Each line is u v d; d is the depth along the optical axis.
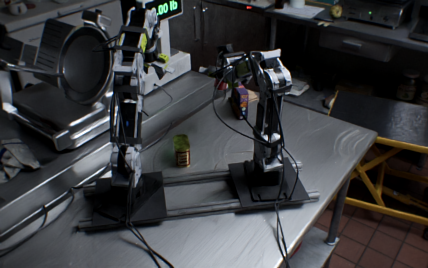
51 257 1.199
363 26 2.776
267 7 3.112
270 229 1.287
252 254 1.207
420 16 2.662
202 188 1.446
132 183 1.282
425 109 2.407
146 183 1.397
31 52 1.800
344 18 2.912
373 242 2.399
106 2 3.602
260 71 1.205
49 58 1.782
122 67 1.214
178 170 1.528
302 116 1.842
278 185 1.388
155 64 1.485
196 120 1.816
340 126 1.775
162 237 1.261
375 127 2.250
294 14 2.985
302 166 1.511
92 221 1.266
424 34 2.578
